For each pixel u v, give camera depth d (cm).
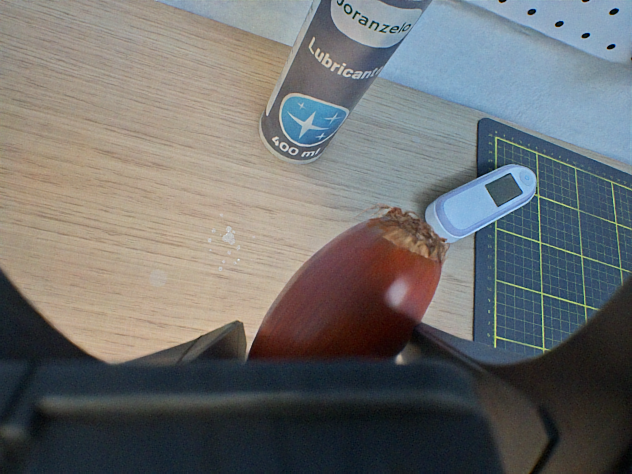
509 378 7.4
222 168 37.8
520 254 44.7
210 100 39.4
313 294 13.0
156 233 34.4
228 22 42.9
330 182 40.7
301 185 39.6
